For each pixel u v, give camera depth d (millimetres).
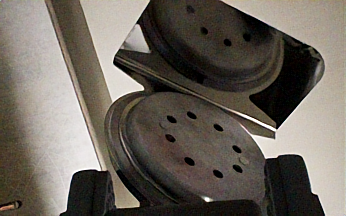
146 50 281
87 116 411
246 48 276
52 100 426
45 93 425
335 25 425
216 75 284
